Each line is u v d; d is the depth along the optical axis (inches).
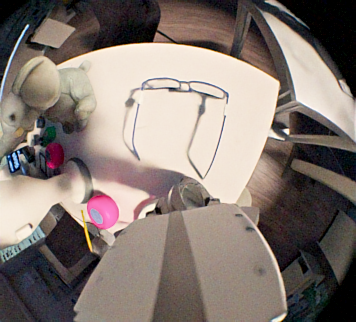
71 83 6.89
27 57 38.43
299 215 22.73
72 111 8.39
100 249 11.15
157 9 8.89
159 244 2.36
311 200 19.05
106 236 13.25
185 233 2.19
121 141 9.83
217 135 6.99
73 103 8.11
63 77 6.14
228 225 2.29
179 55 6.01
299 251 22.57
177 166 8.63
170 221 3.21
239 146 6.58
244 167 6.77
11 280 28.64
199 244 1.99
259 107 5.19
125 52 7.21
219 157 7.33
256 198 30.45
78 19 28.83
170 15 19.33
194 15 16.43
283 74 3.20
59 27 23.20
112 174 11.15
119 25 14.46
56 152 12.08
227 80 5.51
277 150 24.00
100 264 2.16
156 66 6.92
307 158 18.04
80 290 50.96
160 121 8.18
